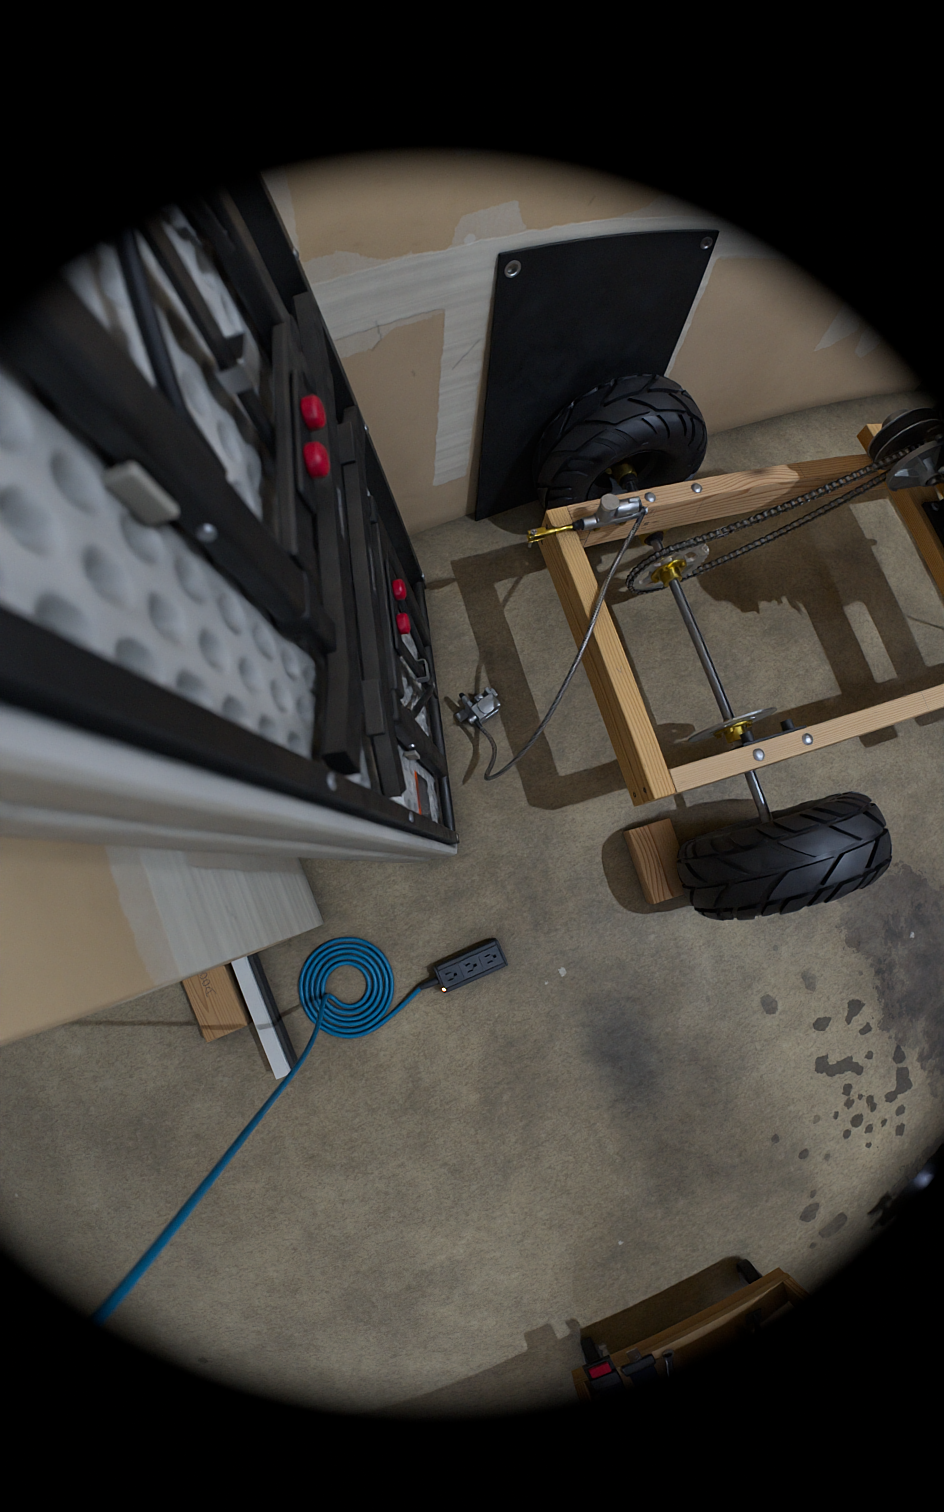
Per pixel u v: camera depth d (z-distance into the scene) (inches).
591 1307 37.30
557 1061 40.86
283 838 15.82
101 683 6.87
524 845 43.77
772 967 42.00
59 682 6.14
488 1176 39.33
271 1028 39.48
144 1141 39.63
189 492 10.00
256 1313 37.18
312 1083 40.57
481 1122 40.07
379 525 27.80
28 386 7.24
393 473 40.25
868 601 47.78
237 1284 37.63
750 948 42.29
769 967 42.00
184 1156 39.47
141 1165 39.28
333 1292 37.62
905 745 45.28
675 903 42.95
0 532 6.75
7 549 6.86
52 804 7.83
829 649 46.85
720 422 49.45
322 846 20.02
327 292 25.09
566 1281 37.75
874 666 46.60
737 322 36.67
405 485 42.07
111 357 7.59
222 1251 38.13
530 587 47.76
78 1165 39.15
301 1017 41.45
